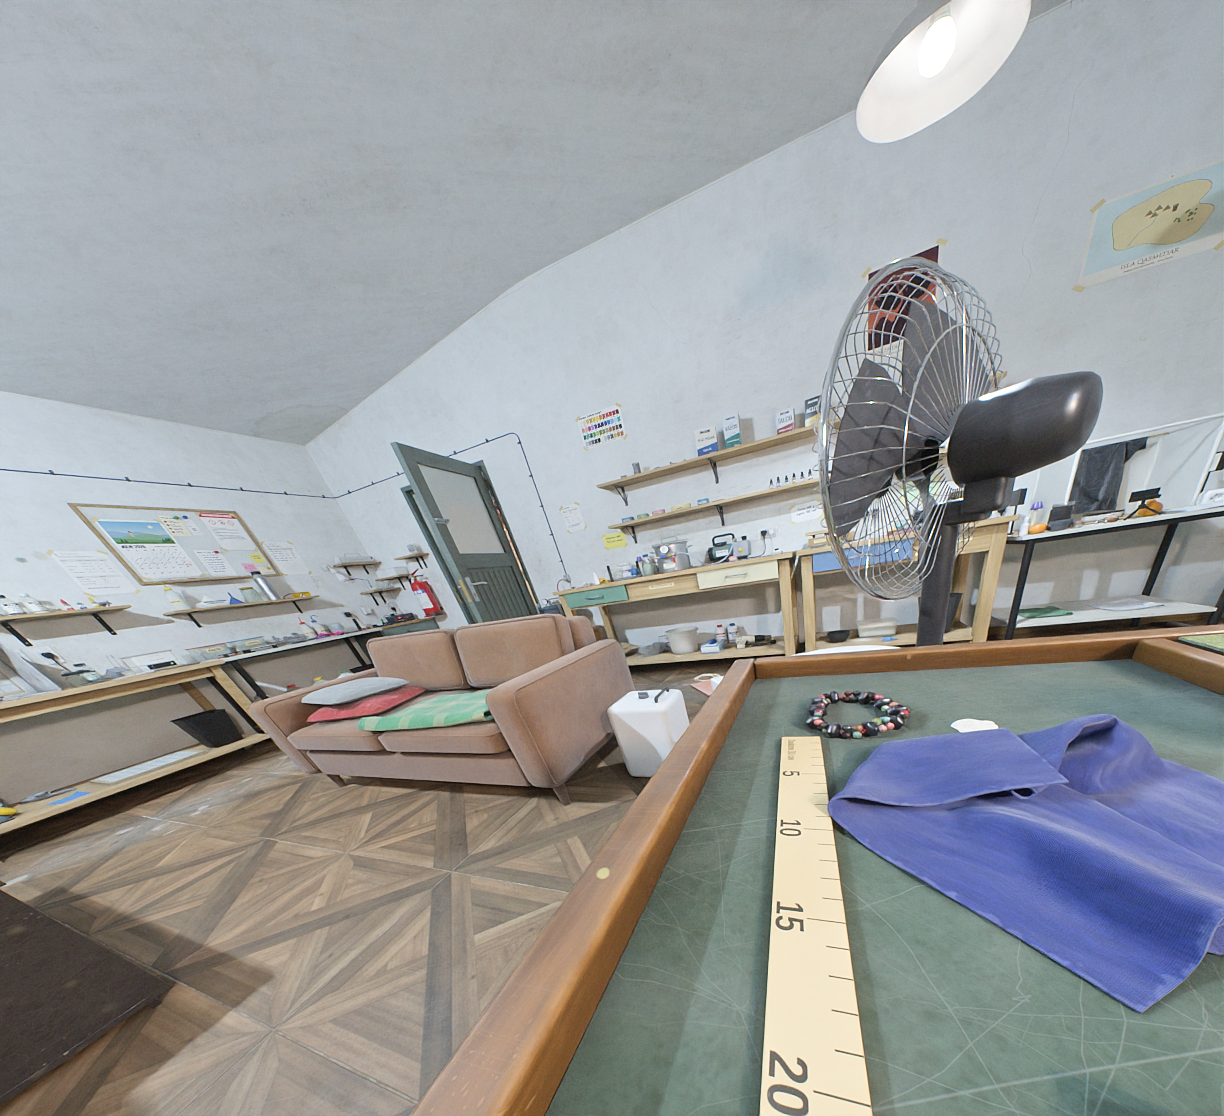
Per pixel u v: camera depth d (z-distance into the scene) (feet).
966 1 2.903
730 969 0.402
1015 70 4.904
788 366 7.036
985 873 0.454
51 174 4.461
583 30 4.207
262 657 9.999
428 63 4.279
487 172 5.484
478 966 2.855
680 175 5.947
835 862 0.498
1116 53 4.662
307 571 10.909
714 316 6.966
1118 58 4.674
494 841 4.282
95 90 3.966
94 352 6.650
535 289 7.510
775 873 0.497
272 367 7.961
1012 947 0.378
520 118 4.911
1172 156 4.905
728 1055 0.333
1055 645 0.996
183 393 8.003
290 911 3.751
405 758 4.985
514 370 8.364
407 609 13.191
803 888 0.468
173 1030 2.771
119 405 7.868
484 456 9.570
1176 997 0.321
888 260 6.033
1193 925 0.331
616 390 8.013
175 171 4.714
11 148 4.192
